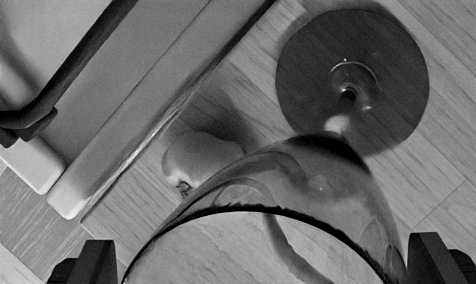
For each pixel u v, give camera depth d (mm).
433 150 412
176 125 439
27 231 1578
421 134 411
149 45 460
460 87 399
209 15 434
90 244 206
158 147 445
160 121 501
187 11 449
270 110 425
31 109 452
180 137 413
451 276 181
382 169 421
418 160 416
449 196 418
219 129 434
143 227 463
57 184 489
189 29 440
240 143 434
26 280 1617
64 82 442
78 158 480
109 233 469
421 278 196
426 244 200
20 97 488
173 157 409
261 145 432
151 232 463
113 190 460
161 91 454
